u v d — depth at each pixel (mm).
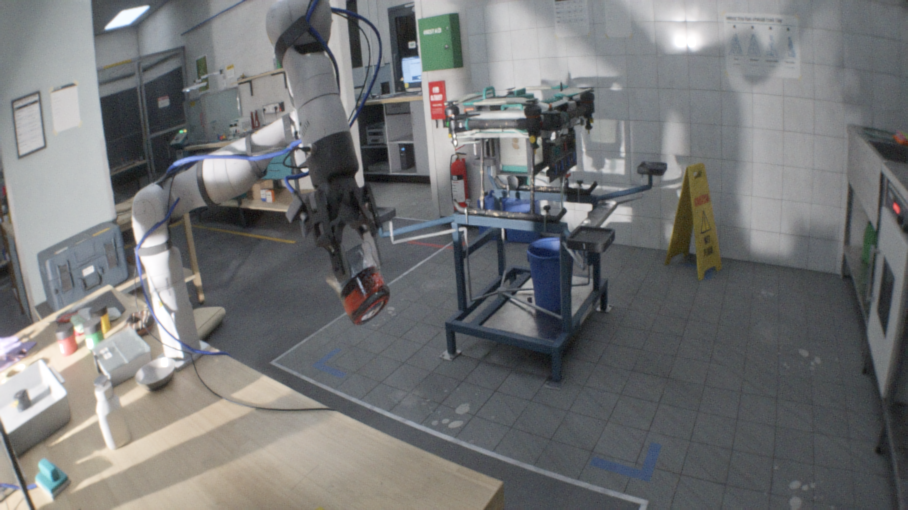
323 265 4535
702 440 1957
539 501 1874
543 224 2530
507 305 2959
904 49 2203
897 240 1482
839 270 2917
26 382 1008
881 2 2238
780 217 3157
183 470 773
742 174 3279
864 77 2481
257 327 3572
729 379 2270
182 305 1095
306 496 713
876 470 1436
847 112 2635
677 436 2021
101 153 2940
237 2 6269
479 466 2105
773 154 3089
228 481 748
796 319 2579
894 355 1446
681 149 3537
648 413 2200
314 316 3625
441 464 749
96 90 2849
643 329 2852
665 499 1735
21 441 787
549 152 2492
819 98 2757
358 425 857
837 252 2904
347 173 739
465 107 4613
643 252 3840
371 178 7337
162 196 1035
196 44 7149
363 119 7266
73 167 2770
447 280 3886
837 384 1975
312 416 893
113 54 8145
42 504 668
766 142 3103
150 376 1046
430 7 4549
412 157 7098
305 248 5040
